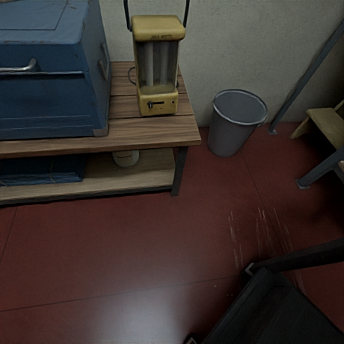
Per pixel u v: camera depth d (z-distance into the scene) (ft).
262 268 2.040
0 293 2.366
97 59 1.678
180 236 2.839
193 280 2.541
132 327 2.251
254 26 2.592
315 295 2.516
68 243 2.713
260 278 1.988
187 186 3.298
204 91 3.365
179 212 3.039
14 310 2.284
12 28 1.215
